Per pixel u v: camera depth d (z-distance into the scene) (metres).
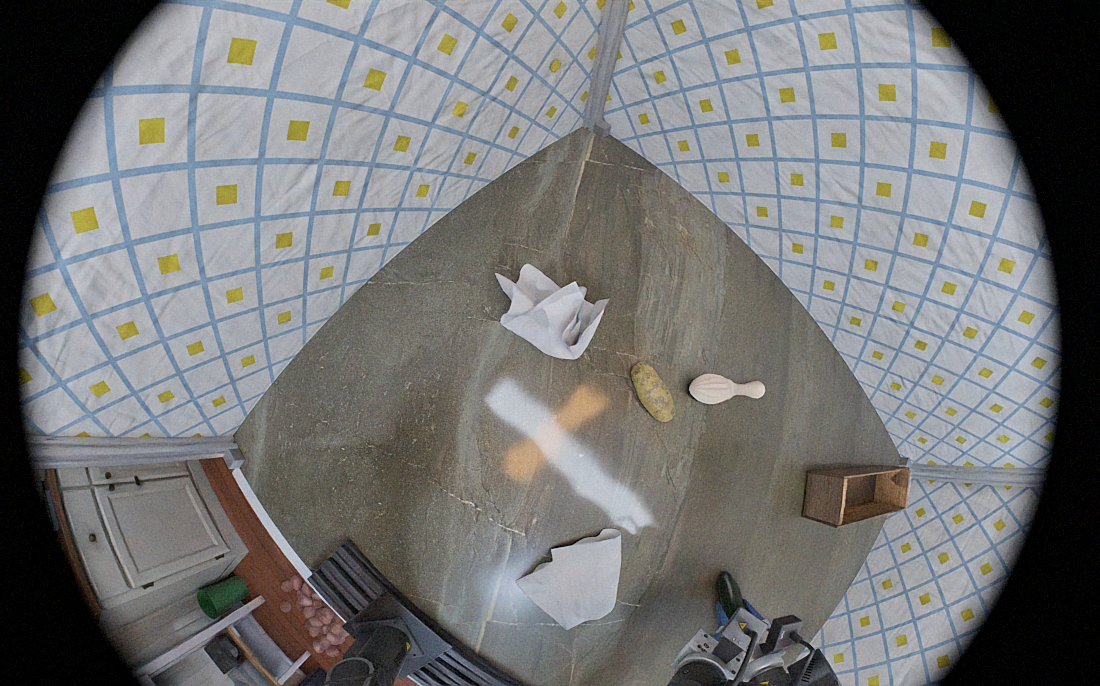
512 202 0.504
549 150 0.536
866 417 0.451
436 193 0.434
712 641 0.250
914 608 0.202
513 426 0.427
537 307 0.397
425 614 0.356
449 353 0.445
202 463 1.066
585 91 0.460
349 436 0.411
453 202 0.483
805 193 0.340
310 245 0.317
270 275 0.293
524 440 0.424
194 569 0.649
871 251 0.301
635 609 0.372
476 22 0.223
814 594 0.370
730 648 0.206
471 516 0.398
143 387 0.192
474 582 0.376
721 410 0.443
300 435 0.406
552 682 0.337
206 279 0.215
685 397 0.446
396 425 0.419
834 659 0.265
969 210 0.133
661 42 0.311
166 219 0.140
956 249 0.173
